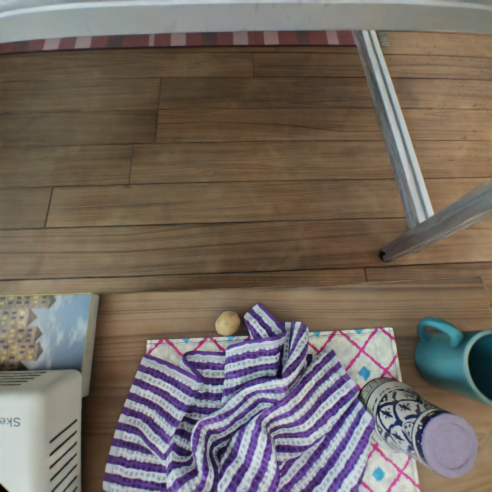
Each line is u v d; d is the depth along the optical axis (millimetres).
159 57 1085
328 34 1154
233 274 821
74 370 302
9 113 978
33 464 230
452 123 1035
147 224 861
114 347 360
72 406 284
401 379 356
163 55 1089
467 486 321
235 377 323
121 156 935
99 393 342
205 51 1104
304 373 324
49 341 338
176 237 851
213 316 377
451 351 302
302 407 306
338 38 1149
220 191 906
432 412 246
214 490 282
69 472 273
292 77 1076
